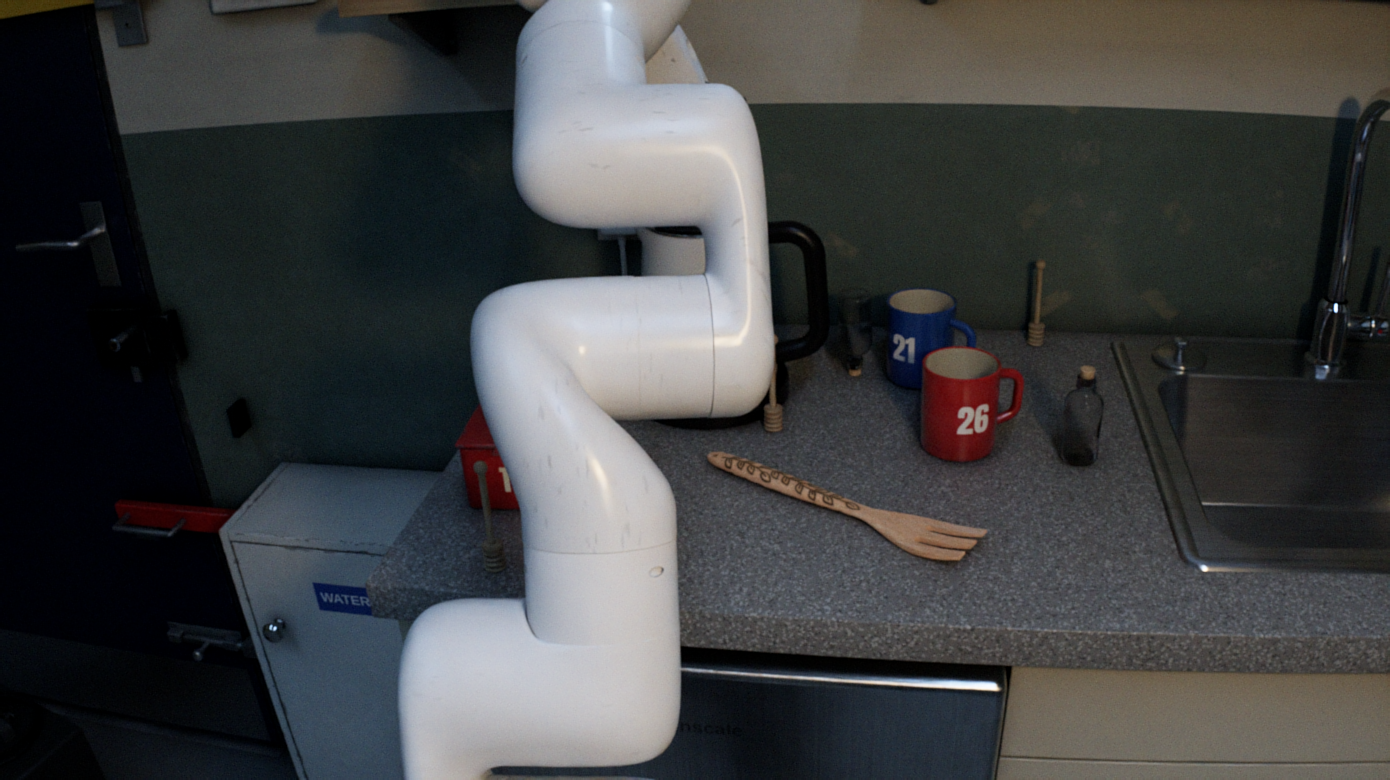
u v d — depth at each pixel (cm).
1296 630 84.6
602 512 57.8
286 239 156.8
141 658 205.2
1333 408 123.1
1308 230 126.6
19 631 211.5
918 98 130.5
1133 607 89.8
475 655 59.2
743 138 63.3
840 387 129.7
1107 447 113.2
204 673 202.6
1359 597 87.2
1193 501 102.5
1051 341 136.9
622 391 63.4
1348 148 121.1
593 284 64.5
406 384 163.5
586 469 57.8
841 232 139.9
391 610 102.0
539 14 70.9
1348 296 128.9
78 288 168.7
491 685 58.5
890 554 99.8
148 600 197.2
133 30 146.1
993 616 90.7
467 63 139.9
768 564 99.9
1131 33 121.6
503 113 141.9
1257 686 91.5
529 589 60.4
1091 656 88.8
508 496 110.1
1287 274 129.6
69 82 152.5
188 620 197.1
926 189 135.2
